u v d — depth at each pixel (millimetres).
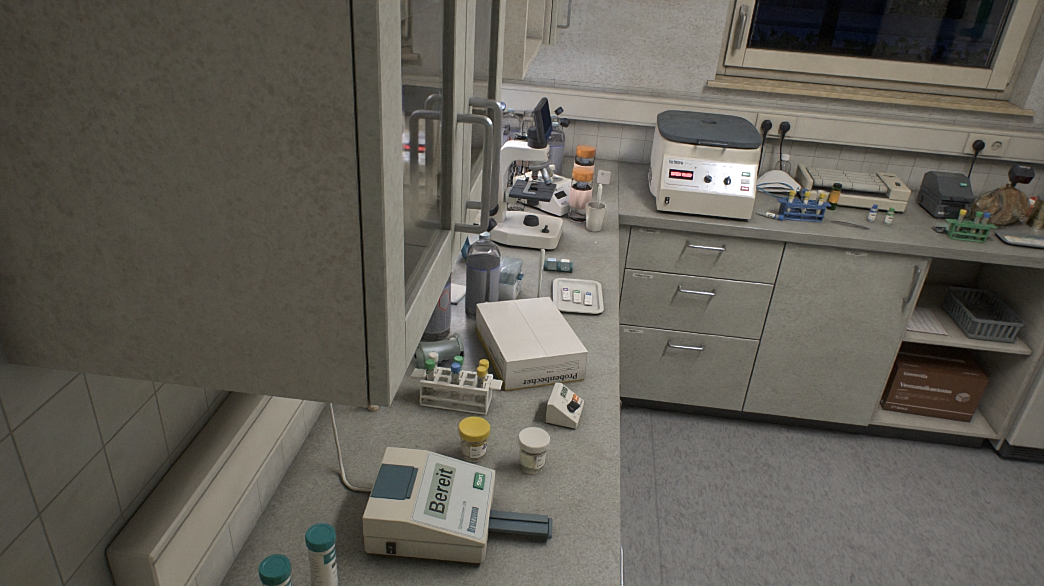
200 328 598
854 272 2597
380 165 516
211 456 948
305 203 534
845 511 2610
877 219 2695
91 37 493
